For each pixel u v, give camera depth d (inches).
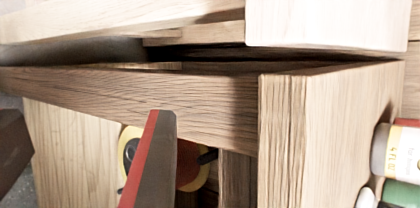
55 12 19.40
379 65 14.24
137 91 12.93
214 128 10.19
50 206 27.31
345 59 28.88
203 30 35.00
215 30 33.79
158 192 2.22
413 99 25.48
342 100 9.10
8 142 3.32
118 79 13.81
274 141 7.54
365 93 11.93
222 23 32.98
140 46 43.06
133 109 13.35
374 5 11.91
